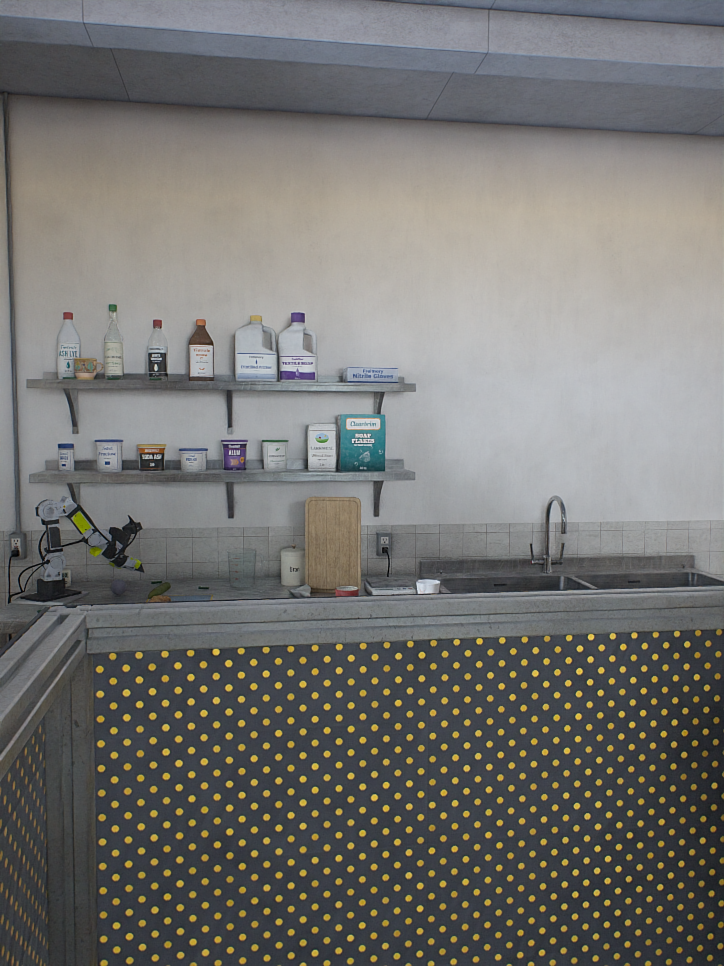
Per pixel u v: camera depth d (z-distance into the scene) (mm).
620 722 922
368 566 3536
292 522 3475
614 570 3674
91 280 3288
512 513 3616
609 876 933
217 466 3407
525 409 3591
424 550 3568
